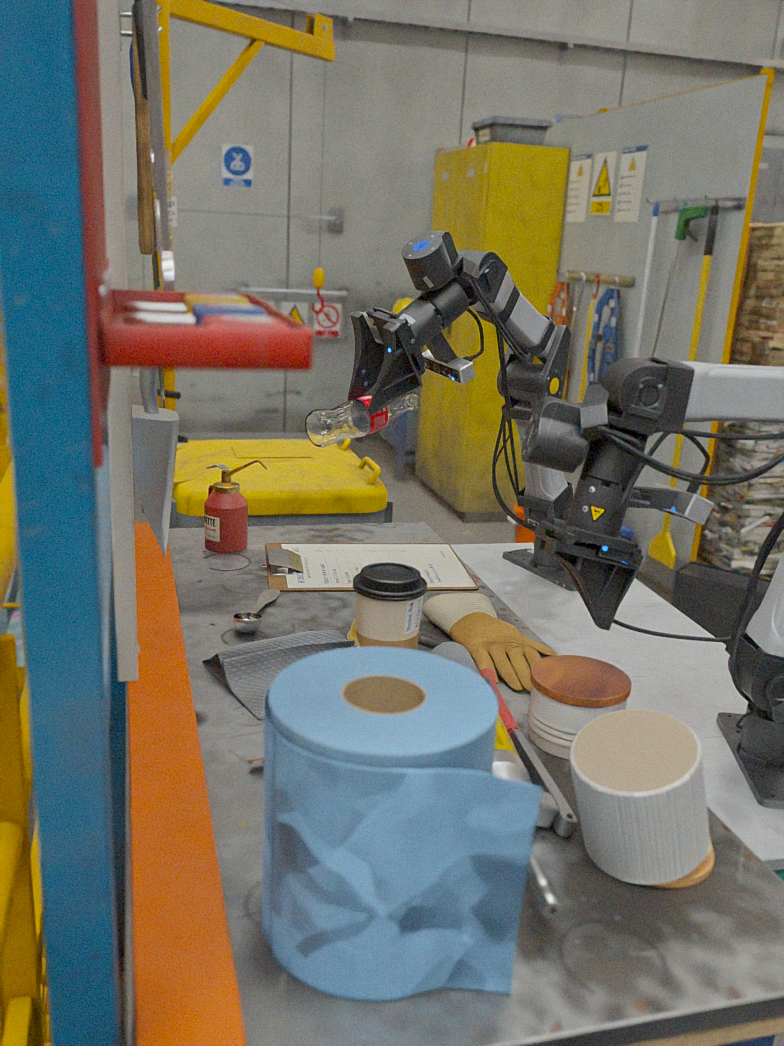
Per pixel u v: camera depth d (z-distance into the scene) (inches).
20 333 17.78
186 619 51.35
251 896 30.26
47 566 19.26
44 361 18.04
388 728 25.33
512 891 25.82
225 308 23.08
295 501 76.76
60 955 22.14
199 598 54.35
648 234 149.88
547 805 34.10
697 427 138.40
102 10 27.32
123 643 33.38
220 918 28.33
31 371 18.03
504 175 173.22
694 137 137.05
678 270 142.00
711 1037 27.31
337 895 25.47
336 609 53.85
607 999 26.90
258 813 34.60
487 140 177.41
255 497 75.92
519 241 177.76
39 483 18.71
